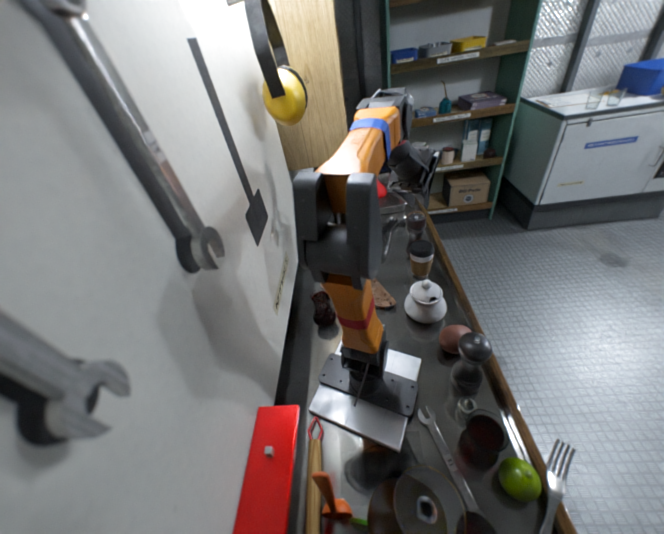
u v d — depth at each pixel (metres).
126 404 0.203
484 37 1.727
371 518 0.402
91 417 0.154
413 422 0.539
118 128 0.222
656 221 2.109
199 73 0.356
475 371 0.524
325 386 0.605
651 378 1.325
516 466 0.423
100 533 0.175
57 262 0.167
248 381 0.399
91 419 0.154
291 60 0.654
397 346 0.666
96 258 0.192
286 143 0.774
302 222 0.325
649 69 1.743
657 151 1.808
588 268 1.871
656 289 1.676
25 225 0.153
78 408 0.148
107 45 0.220
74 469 0.164
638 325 1.527
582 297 1.711
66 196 0.177
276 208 0.625
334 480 0.489
